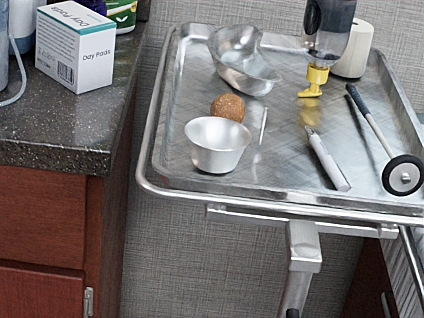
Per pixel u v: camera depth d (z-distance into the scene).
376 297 1.327
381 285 1.306
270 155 0.816
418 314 0.914
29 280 0.996
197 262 1.558
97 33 0.957
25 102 0.945
